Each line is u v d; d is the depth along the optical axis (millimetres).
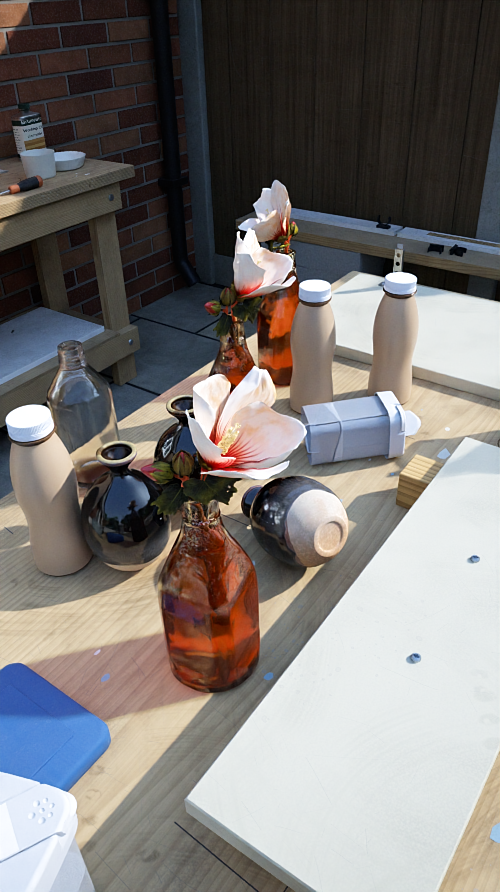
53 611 642
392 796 424
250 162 2808
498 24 2054
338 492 779
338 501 649
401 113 2352
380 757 446
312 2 2338
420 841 401
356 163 2540
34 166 1933
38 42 2188
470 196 2365
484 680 493
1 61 2104
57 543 655
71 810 375
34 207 1840
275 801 424
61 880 378
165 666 587
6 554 709
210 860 454
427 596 562
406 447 850
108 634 618
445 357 1005
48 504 624
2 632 623
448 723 465
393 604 556
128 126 2619
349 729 464
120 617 634
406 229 2426
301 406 829
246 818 416
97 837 469
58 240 2518
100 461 614
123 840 467
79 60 2338
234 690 566
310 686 493
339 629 536
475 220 2396
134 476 639
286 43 2478
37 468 605
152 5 2464
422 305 1165
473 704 477
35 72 2214
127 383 2470
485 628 532
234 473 430
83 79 2379
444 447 847
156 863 454
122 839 467
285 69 2530
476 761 441
